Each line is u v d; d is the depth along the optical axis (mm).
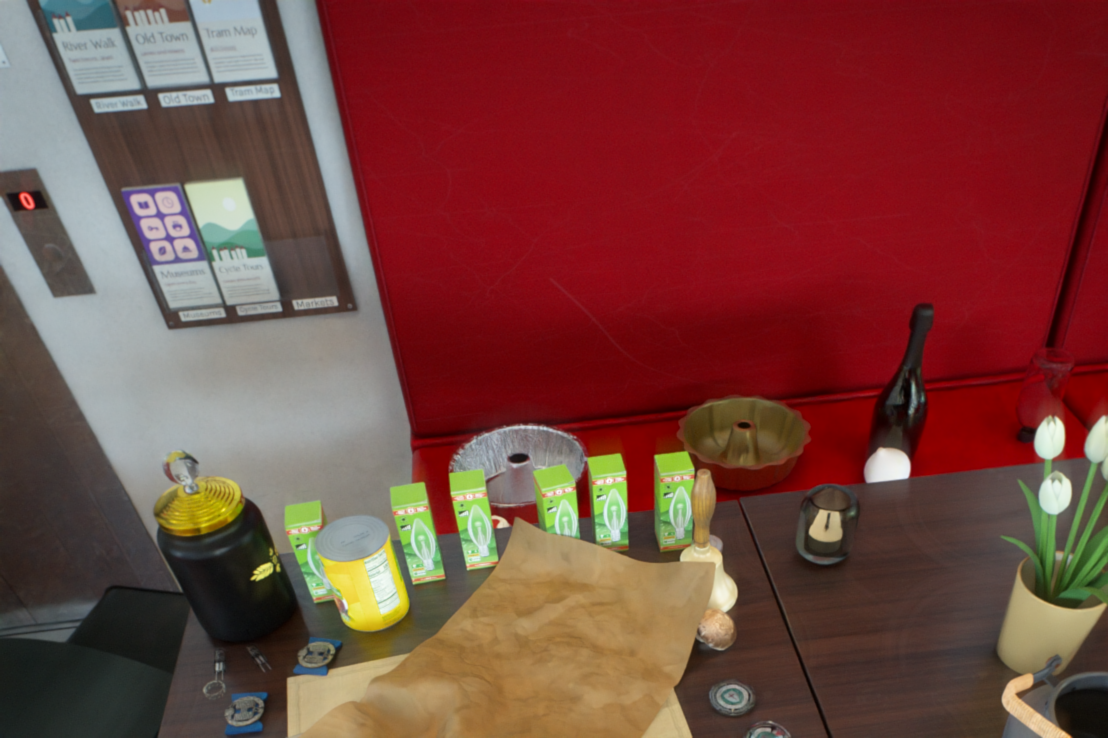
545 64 1428
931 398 1850
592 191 1554
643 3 1393
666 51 1437
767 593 990
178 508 866
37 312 1728
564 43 1413
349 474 2091
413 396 1751
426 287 1623
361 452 2052
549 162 1517
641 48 1430
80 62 1422
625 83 1458
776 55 1460
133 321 1765
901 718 867
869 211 1635
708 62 1454
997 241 1703
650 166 1540
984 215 1668
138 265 1690
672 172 1551
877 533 1051
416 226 1556
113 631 1733
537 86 1445
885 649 928
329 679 928
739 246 1644
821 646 934
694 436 1735
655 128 1504
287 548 2223
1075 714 833
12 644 1455
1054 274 1761
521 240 1591
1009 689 729
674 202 1582
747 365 1797
